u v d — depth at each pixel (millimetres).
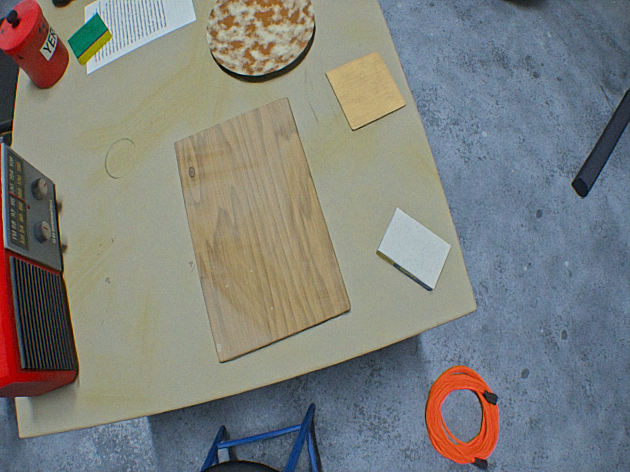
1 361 370
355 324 535
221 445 973
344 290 531
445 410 1187
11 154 467
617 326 1243
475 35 1560
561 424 1162
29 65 573
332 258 542
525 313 1264
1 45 523
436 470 1138
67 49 661
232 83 632
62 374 470
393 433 1171
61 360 473
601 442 1136
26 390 432
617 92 1512
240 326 518
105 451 1139
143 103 624
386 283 550
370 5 676
